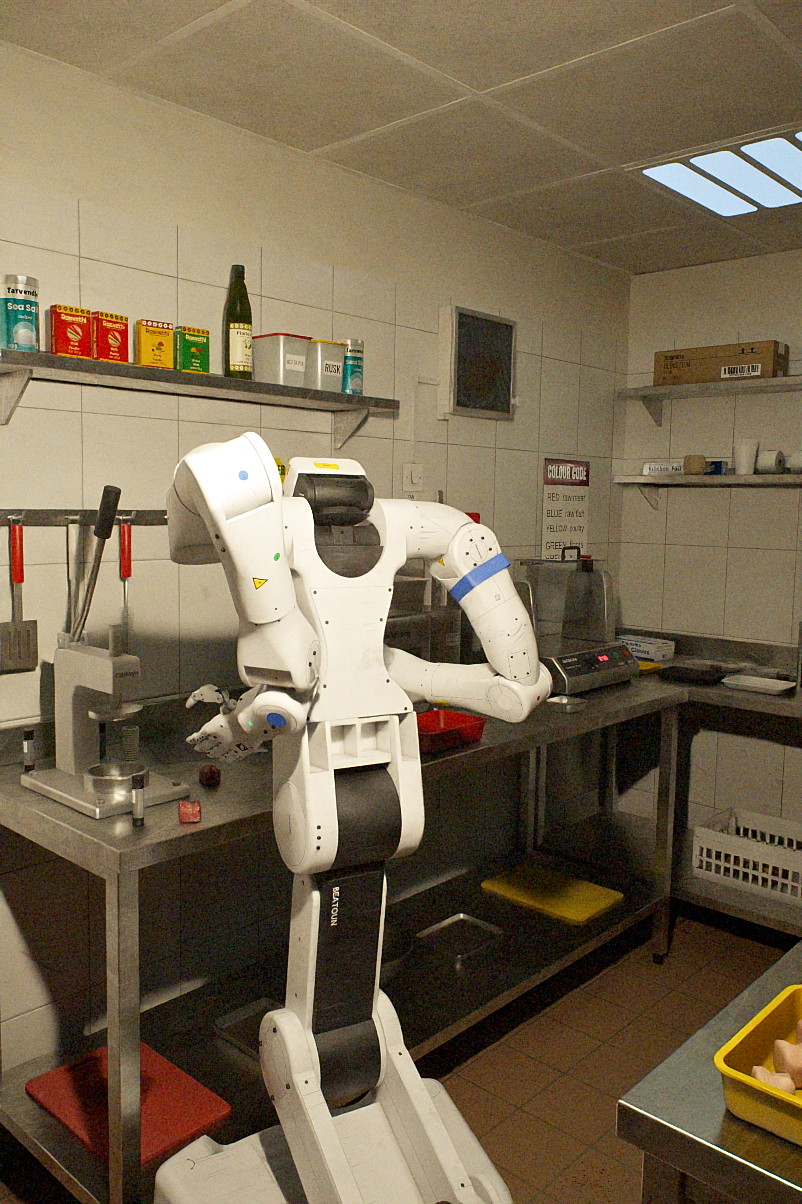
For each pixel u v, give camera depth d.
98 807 1.689
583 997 2.868
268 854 2.599
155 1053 2.114
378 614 1.491
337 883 1.484
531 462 3.349
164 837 1.607
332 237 2.598
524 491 3.332
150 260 2.192
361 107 2.191
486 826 3.326
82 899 2.195
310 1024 1.529
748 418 3.459
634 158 2.482
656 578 3.744
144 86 2.099
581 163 2.524
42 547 2.056
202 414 2.329
